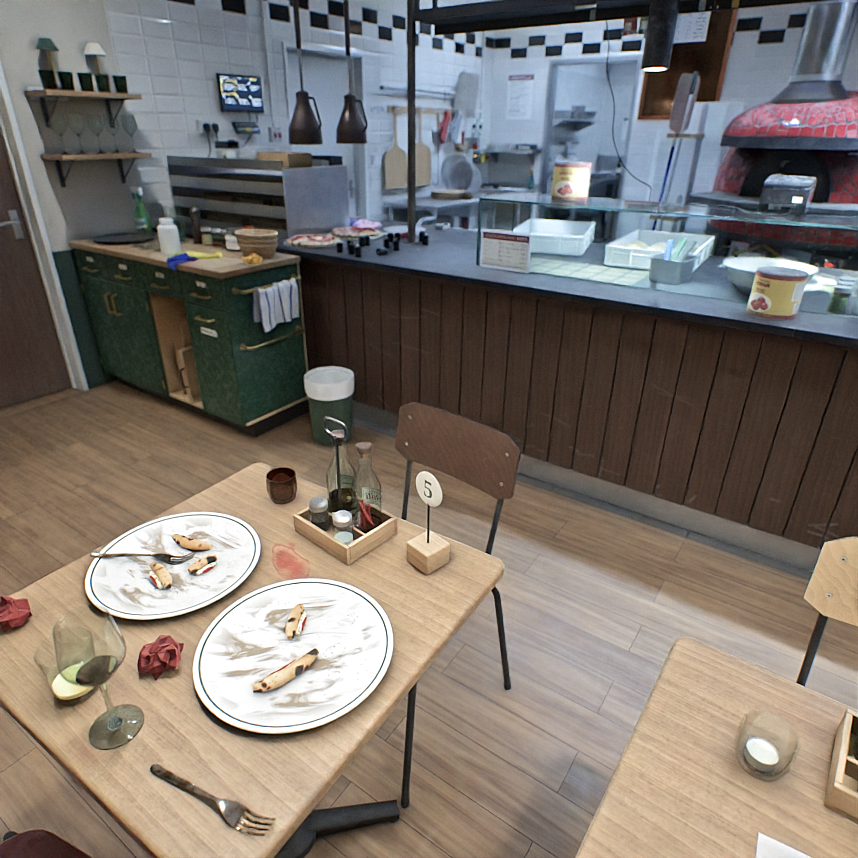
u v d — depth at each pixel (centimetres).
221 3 382.0
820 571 115.5
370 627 97.9
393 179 557.8
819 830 71.0
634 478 254.0
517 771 154.9
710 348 216.8
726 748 80.3
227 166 348.8
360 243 321.8
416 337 294.3
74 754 78.9
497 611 158.8
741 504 231.5
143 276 313.1
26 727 83.2
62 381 374.0
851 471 205.2
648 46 213.9
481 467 155.5
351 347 323.0
